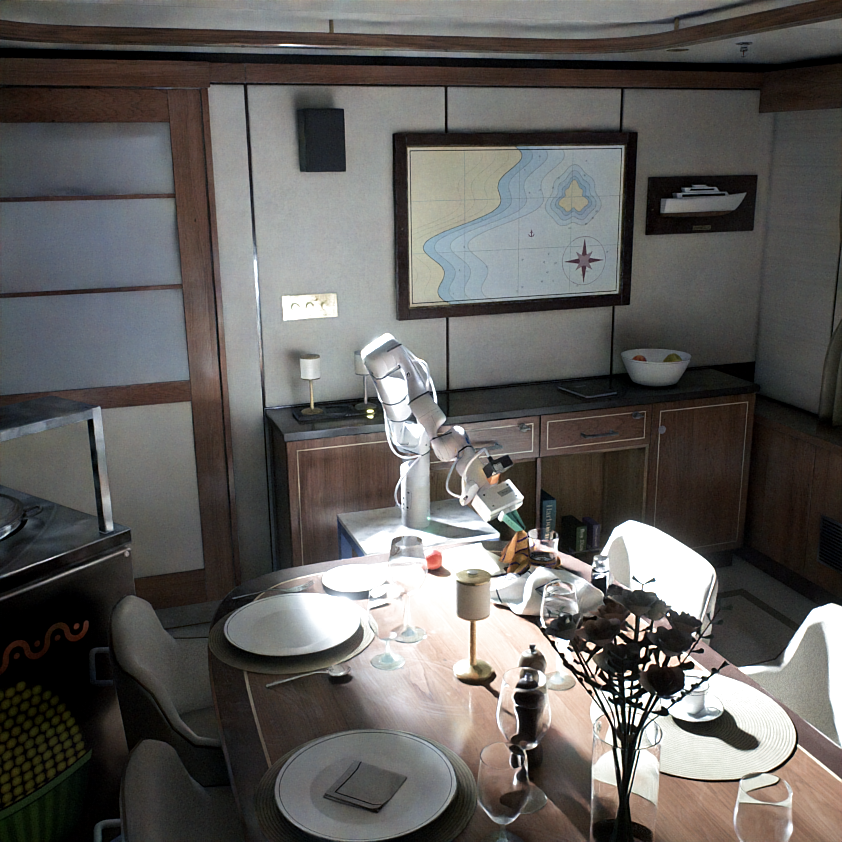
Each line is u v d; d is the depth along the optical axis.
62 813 2.383
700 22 2.757
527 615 2.300
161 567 3.770
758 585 4.179
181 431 3.662
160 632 2.329
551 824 1.585
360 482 3.611
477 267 3.912
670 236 4.188
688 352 4.367
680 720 1.865
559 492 4.329
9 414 2.270
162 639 2.335
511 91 3.795
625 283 4.134
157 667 2.329
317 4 2.340
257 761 1.759
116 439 3.590
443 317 3.902
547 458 3.873
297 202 3.632
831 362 3.964
